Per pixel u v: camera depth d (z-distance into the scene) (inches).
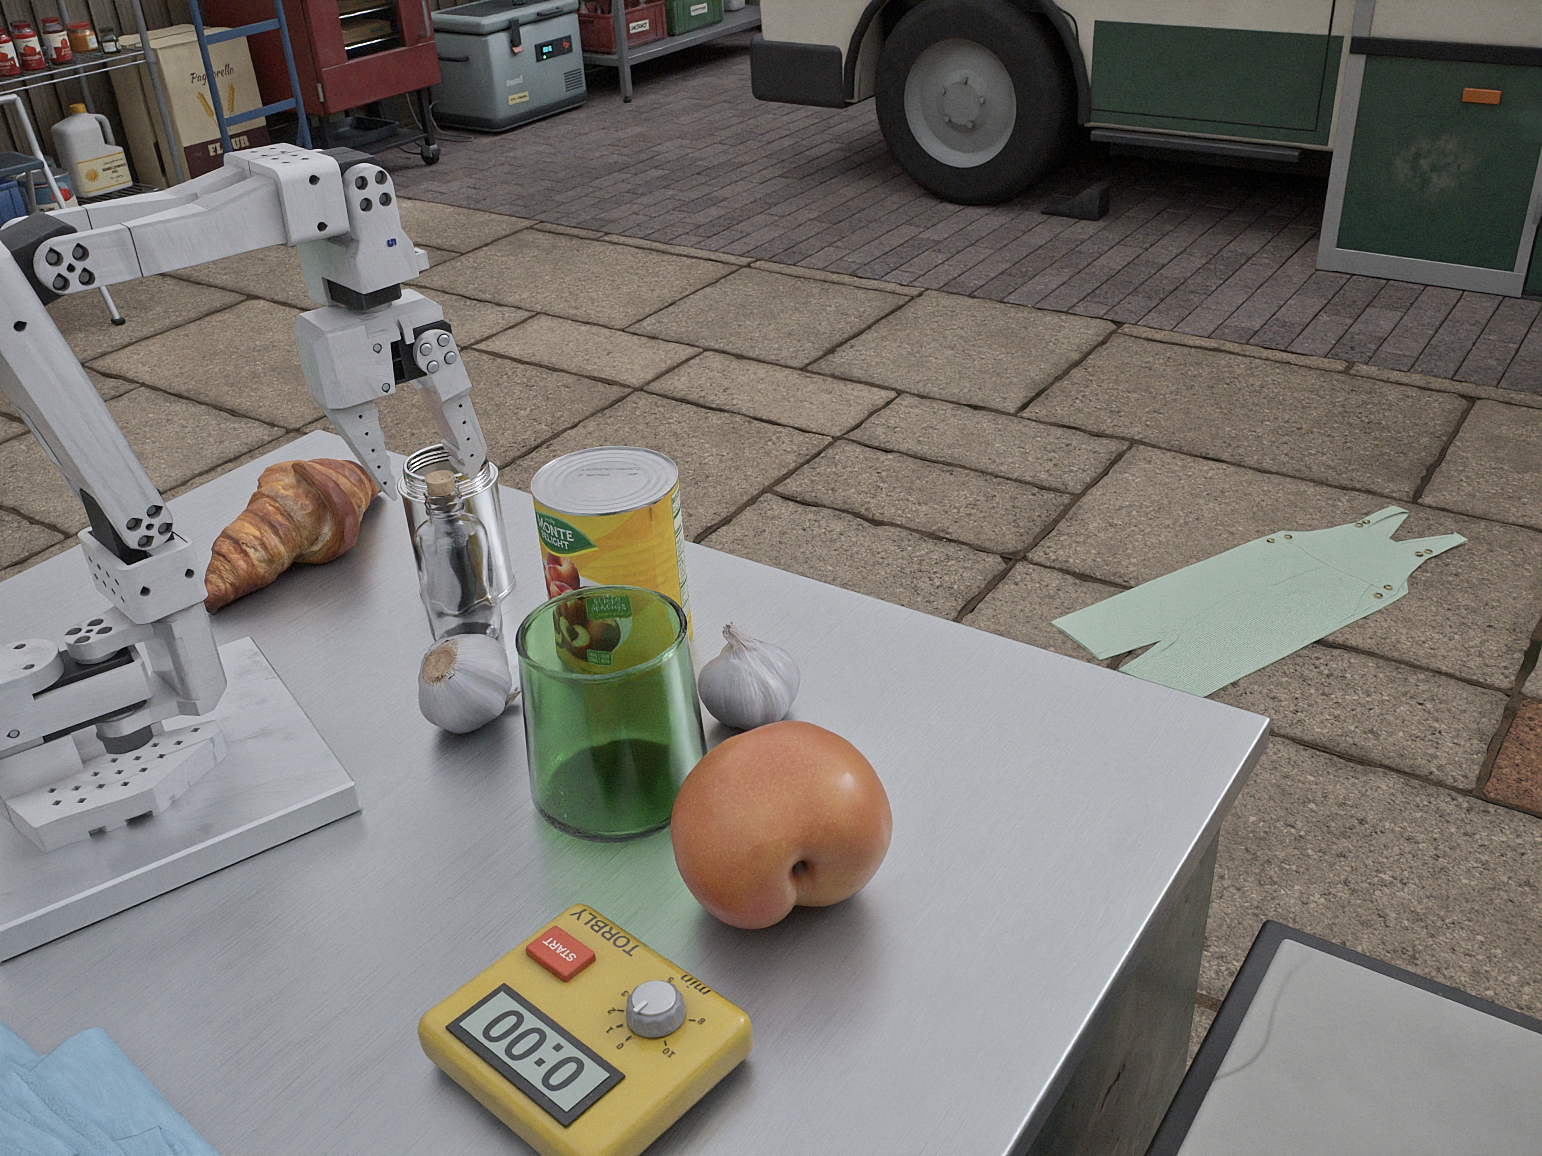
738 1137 19.94
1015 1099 20.27
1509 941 74.36
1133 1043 26.72
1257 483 118.98
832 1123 20.07
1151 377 138.68
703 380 143.15
